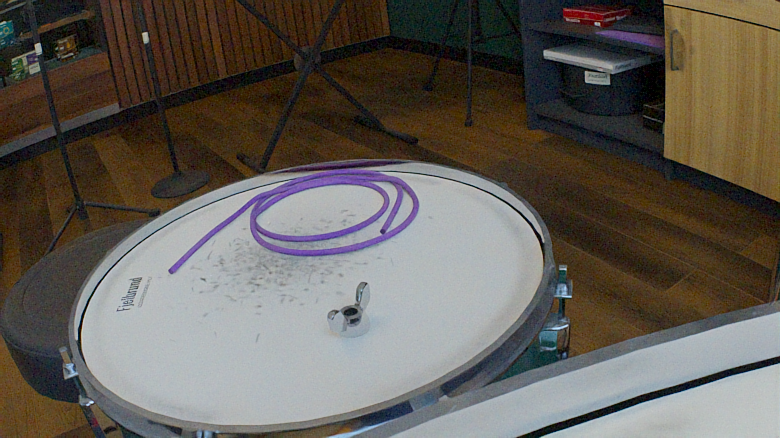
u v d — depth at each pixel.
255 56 3.815
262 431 0.316
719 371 0.112
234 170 2.570
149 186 2.559
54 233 2.278
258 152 2.724
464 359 0.364
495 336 0.378
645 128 2.163
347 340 0.394
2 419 1.319
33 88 3.150
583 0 2.455
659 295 1.452
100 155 3.090
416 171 0.612
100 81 3.361
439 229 0.506
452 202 0.546
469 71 2.663
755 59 1.498
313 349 0.390
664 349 0.111
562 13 2.417
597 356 0.114
